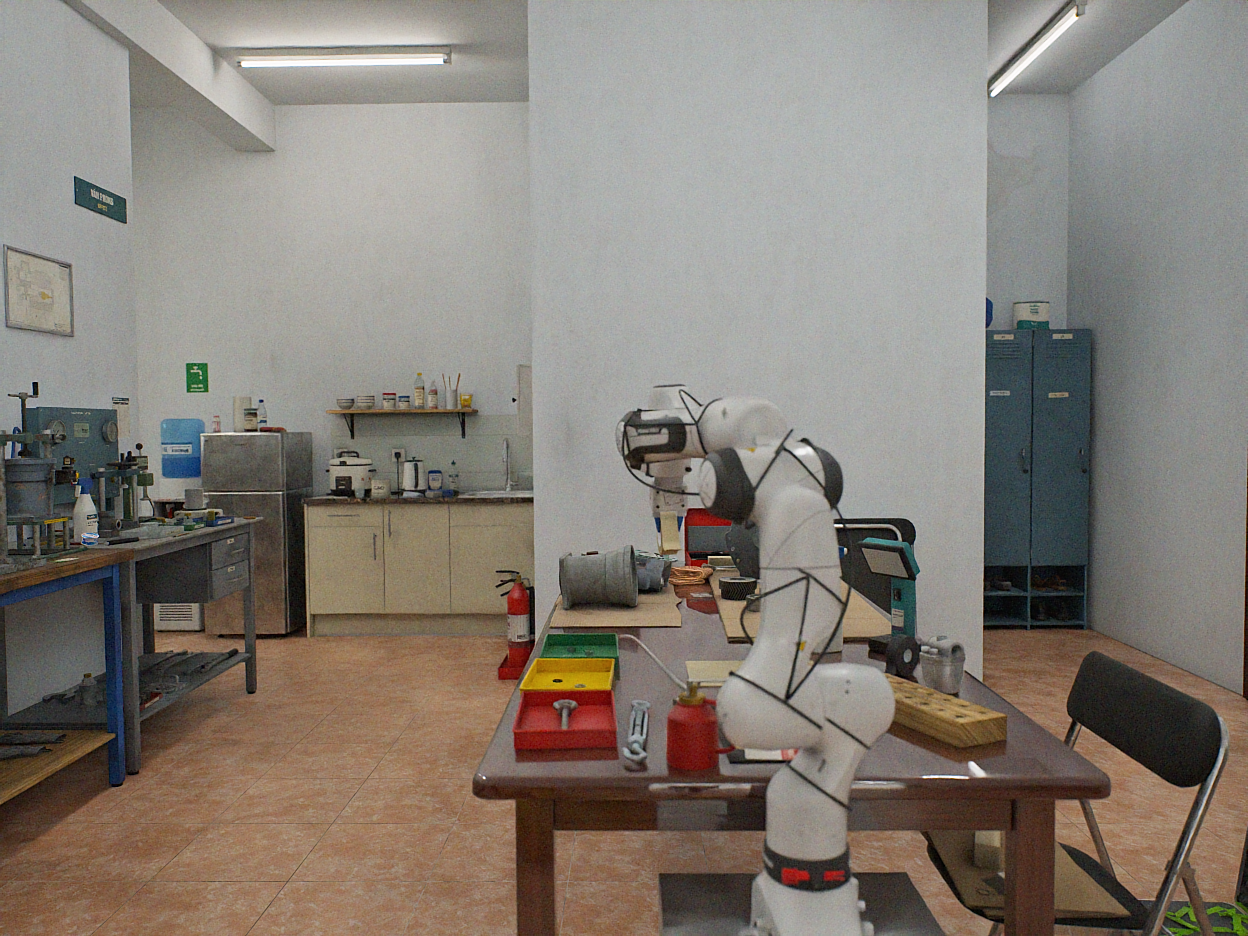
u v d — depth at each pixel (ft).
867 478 15.281
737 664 6.986
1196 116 15.844
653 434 5.403
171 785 11.372
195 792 11.144
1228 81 14.984
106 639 11.246
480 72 18.982
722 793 4.741
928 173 15.060
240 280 20.980
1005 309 20.694
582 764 4.958
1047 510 19.426
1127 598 18.193
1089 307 19.631
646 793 4.748
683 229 15.169
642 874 9.001
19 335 12.481
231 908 8.422
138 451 15.439
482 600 19.318
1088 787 4.705
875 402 15.228
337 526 21.024
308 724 13.698
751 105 15.067
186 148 20.880
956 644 6.129
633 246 15.195
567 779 4.770
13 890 8.787
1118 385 18.473
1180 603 16.416
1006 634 19.241
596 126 15.127
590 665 6.807
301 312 20.985
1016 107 20.509
